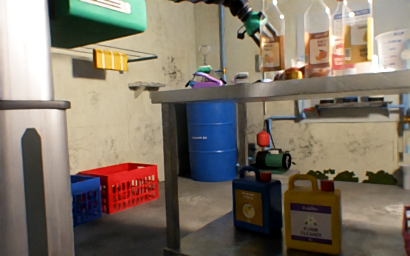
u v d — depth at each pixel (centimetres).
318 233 118.8
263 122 360.6
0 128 58.1
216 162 334.8
